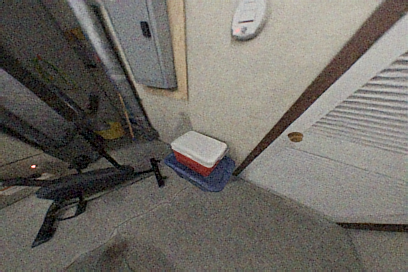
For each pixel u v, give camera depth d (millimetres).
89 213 828
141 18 460
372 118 385
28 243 677
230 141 856
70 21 882
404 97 323
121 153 1409
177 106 905
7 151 710
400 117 351
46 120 832
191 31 487
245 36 389
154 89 885
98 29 682
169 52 568
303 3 302
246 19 357
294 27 337
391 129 376
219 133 860
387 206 567
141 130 1419
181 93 757
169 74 636
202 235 752
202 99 717
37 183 585
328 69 351
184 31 492
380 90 334
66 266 608
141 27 471
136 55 618
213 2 391
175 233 754
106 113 1698
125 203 901
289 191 908
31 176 547
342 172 571
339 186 634
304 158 627
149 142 1645
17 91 679
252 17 347
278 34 363
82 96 1383
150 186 1041
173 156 974
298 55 371
